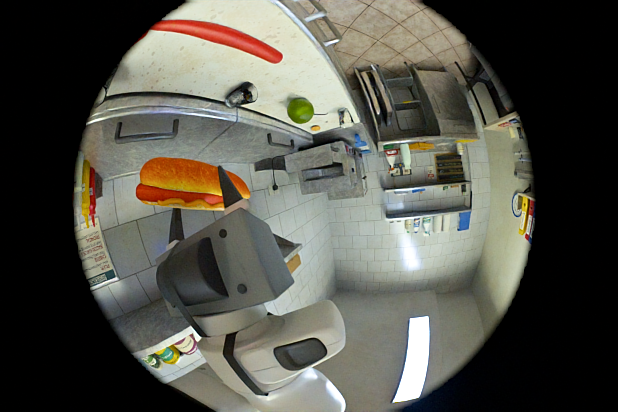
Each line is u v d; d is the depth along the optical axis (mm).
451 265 1190
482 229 868
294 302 1148
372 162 1604
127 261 216
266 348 52
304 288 1321
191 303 64
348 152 883
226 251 83
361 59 864
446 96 633
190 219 540
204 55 100
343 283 2096
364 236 1817
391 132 1409
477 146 780
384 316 1338
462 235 1090
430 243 1370
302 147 921
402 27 287
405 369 390
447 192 1179
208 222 625
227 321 65
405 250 1561
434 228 1238
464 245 1069
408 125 1280
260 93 268
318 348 51
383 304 1563
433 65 586
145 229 333
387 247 1683
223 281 76
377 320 1316
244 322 71
